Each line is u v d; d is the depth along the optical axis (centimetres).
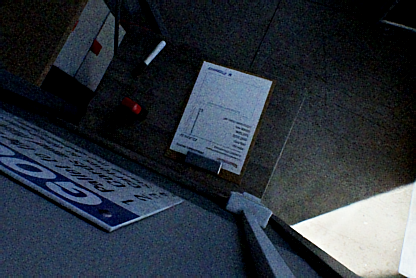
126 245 13.2
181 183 58.2
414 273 132.8
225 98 70.3
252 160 66.9
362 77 167.2
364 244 149.7
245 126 68.2
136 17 198.0
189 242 18.6
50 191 14.3
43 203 13.6
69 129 64.4
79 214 13.6
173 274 12.4
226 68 71.9
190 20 191.4
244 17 186.0
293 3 183.0
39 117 63.4
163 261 13.3
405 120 159.0
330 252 151.3
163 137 71.2
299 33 178.3
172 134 70.6
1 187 13.2
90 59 108.2
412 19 152.3
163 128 71.7
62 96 123.3
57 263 9.1
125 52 77.6
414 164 153.9
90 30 101.2
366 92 165.1
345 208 154.5
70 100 122.3
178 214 26.3
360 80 167.0
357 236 150.9
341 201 155.5
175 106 72.4
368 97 164.4
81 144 47.7
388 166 155.6
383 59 167.5
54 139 34.4
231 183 66.5
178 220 23.7
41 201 13.8
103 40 110.8
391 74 165.1
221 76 71.6
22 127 32.0
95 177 23.0
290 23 180.5
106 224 13.4
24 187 14.6
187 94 72.5
